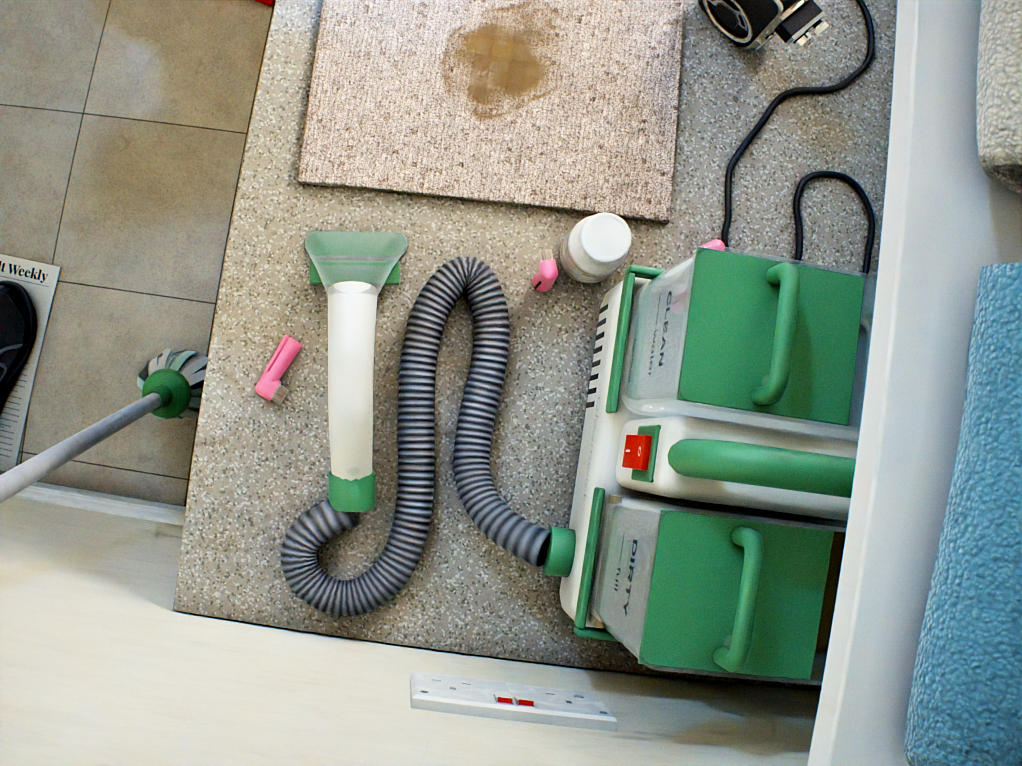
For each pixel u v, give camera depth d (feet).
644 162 3.355
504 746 2.267
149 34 6.181
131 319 6.104
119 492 6.054
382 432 3.268
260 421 3.231
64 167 6.095
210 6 6.226
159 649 2.642
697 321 2.375
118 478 6.057
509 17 3.331
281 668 2.684
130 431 6.076
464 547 3.279
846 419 2.402
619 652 3.314
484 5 3.325
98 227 6.104
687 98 3.414
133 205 6.131
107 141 6.129
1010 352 1.269
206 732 2.003
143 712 2.052
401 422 3.195
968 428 1.320
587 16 3.358
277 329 3.248
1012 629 1.238
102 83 6.139
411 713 2.439
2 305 5.810
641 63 3.369
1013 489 1.253
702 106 3.418
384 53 3.285
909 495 1.417
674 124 3.371
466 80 3.308
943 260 1.437
